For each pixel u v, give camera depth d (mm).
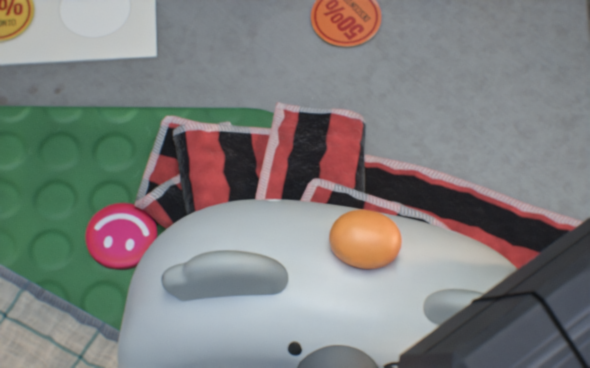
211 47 790
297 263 419
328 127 750
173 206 728
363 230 410
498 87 778
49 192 751
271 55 788
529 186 754
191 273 409
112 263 729
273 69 784
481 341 228
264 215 431
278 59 787
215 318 422
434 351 236
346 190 721
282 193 725
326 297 416
